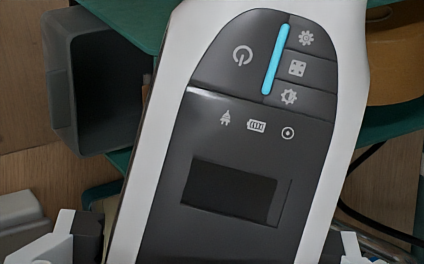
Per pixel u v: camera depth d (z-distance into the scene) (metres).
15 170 0.626
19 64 0.595
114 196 0.674
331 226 0.534
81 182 0.658
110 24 0.531
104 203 0.672
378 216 0.845
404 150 0.825
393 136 0.618
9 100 0.602
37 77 0.605
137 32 0.514
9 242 0.585
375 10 0.644
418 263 0.496
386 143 0.809
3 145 0.613
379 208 0.841
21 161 0.626
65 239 0.274
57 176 0.646
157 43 0.498
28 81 0.603
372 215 0.840
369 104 0.598
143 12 0.543
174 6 0.552
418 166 0.845
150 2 0.559
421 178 0.867
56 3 0.590
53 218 0.659
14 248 0.589
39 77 0.606
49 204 0.652
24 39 0.589
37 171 0.635
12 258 0.260
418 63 0.596
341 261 0.280
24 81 0.602
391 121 0.633
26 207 0.605
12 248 0.589
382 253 0.511
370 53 0.580
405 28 0.596
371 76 0.588
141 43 0.499
